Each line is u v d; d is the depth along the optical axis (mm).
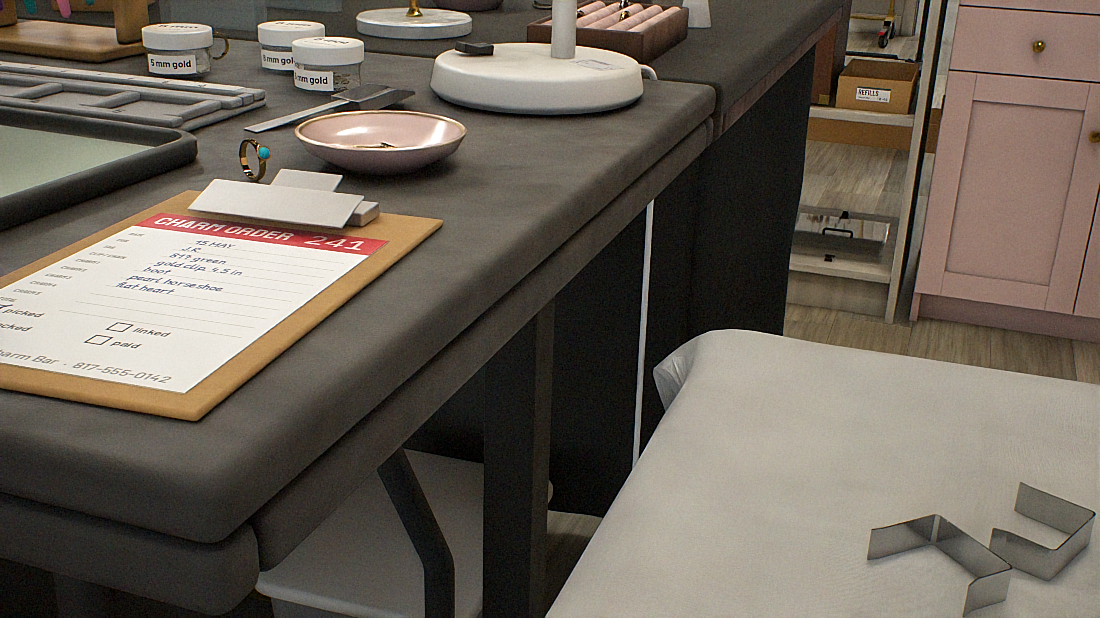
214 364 355
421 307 414
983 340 2734
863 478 667
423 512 893
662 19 945
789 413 739
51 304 396
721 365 789
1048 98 2540
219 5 1125
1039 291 2688
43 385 339
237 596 316
